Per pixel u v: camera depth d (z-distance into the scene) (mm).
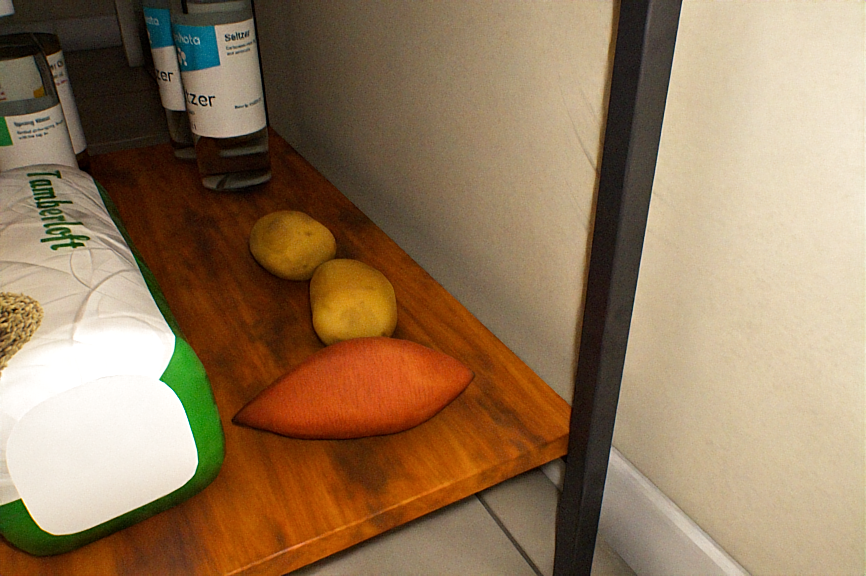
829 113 321
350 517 406
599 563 544
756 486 417
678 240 423
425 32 630
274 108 1117
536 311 583
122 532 398
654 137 350
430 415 449
